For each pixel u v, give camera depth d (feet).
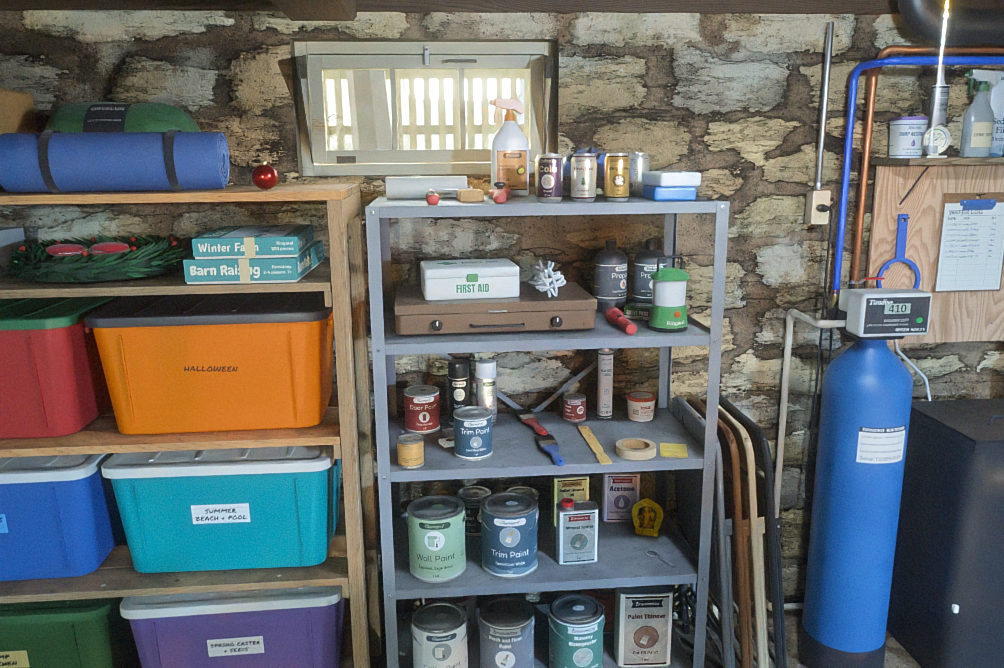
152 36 7.469
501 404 8.656
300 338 6.663
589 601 7.945
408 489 8.805
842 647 8.175
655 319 7.060
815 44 8.052
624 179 6.717
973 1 7.639
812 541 8.318
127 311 6.718
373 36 7.734
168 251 6.801
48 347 6.490
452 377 8.012
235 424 6.833
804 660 8.541
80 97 7.591
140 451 6.570
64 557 6.965
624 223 8.346
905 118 7.816
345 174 8.240
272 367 6.714
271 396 6.790
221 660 7.282
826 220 8.200
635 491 8.403
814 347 8.841
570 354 8.611
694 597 8.835
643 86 8.027
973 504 7.701
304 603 7.154
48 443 6.599
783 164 8.324
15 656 7.085
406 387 8.536
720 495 7.274
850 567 7.970
